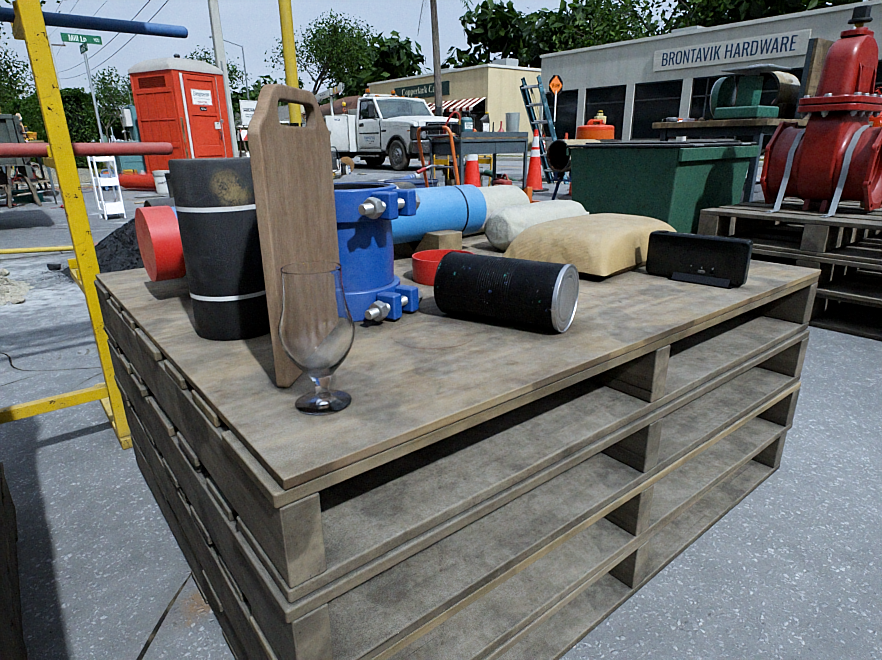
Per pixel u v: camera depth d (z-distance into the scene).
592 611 0.925
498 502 0.658
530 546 0.728
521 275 0.790
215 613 0.919
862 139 2.274
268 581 0.536
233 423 0.560
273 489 0.473
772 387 1.177
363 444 0.518
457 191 1.324
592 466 0.903
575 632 0.886
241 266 0.768
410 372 0.678
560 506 0.805
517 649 0.858
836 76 2.259
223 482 0.627
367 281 0.867
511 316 0.811
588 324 0.844
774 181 2.543
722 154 2.810
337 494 0.639
